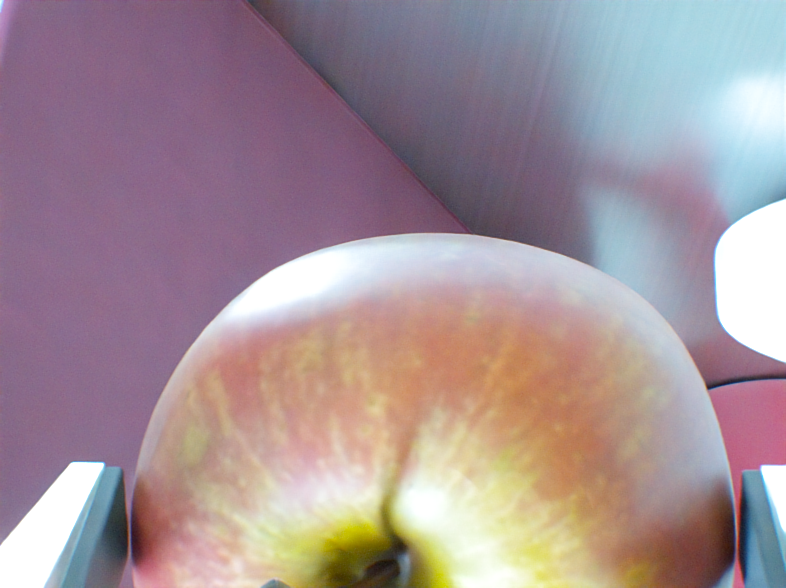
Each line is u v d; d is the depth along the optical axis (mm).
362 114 513
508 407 188
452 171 528
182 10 459
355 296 195
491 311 193
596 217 539
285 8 486
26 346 384
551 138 515
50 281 395
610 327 197
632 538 189
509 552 186
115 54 433
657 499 191
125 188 423
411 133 518
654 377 196
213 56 464
